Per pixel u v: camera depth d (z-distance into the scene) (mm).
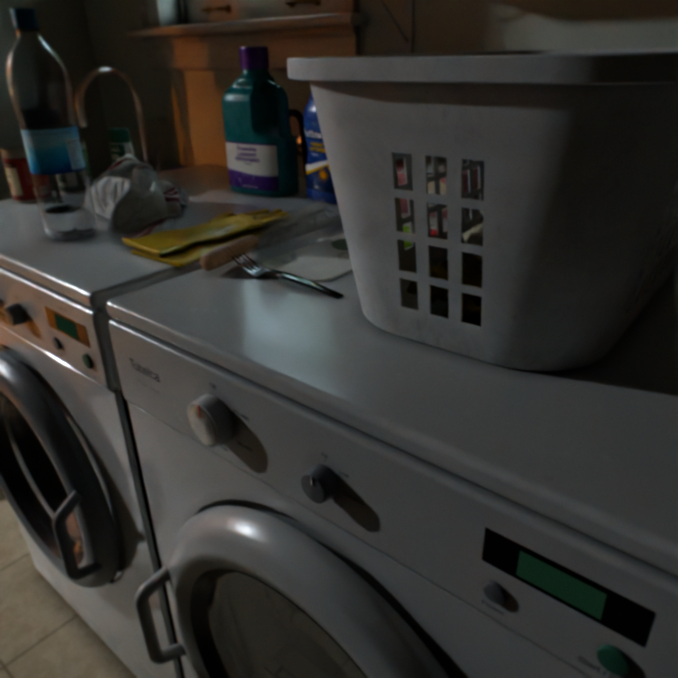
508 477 423
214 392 639
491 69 413
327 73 498
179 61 1713
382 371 561
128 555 1034
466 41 1168
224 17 1670
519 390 524
